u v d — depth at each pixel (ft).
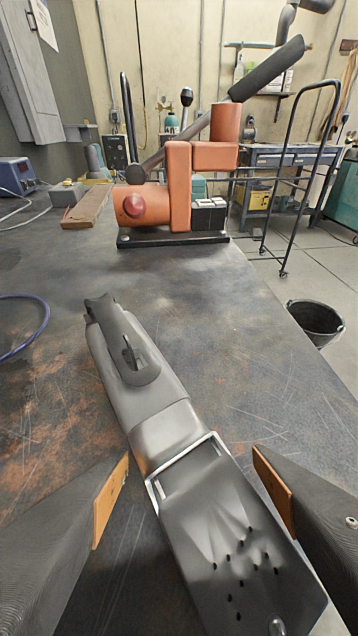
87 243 1.224
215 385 0.552
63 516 0.213
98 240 1.257
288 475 0.272
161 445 0.335
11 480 0.403
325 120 9.192
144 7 6.943
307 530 0.210
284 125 9.394
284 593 0.228
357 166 7.931
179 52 7.650
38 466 0.419
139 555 0.333
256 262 7.373
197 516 0.273
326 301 5.727
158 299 0.828
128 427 0.352
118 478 0.313
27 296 0.822
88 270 0.994
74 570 0.194
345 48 8.118
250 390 0.542
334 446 0.447
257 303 0.810
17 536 0.190
